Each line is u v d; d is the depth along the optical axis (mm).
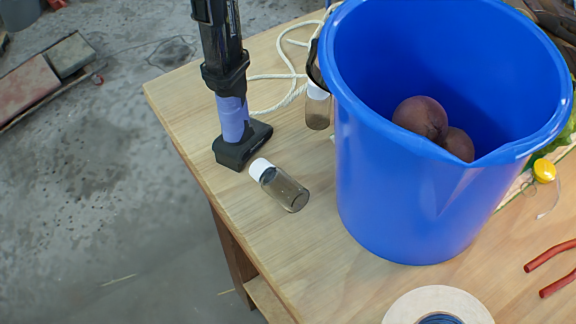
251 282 1302
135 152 1851
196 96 826
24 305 1436
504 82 598
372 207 558
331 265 638
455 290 564
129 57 2198
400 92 690
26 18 2363
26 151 1853
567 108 440
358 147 501
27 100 1904
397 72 661
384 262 640
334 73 466
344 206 630
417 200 502
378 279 625
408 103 630
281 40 917
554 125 426
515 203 695
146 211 1689
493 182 475
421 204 506
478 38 594
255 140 726
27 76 2002
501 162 407
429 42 626
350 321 590
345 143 529
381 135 427
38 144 1878
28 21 2388
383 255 631
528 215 681
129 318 1443
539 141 414
